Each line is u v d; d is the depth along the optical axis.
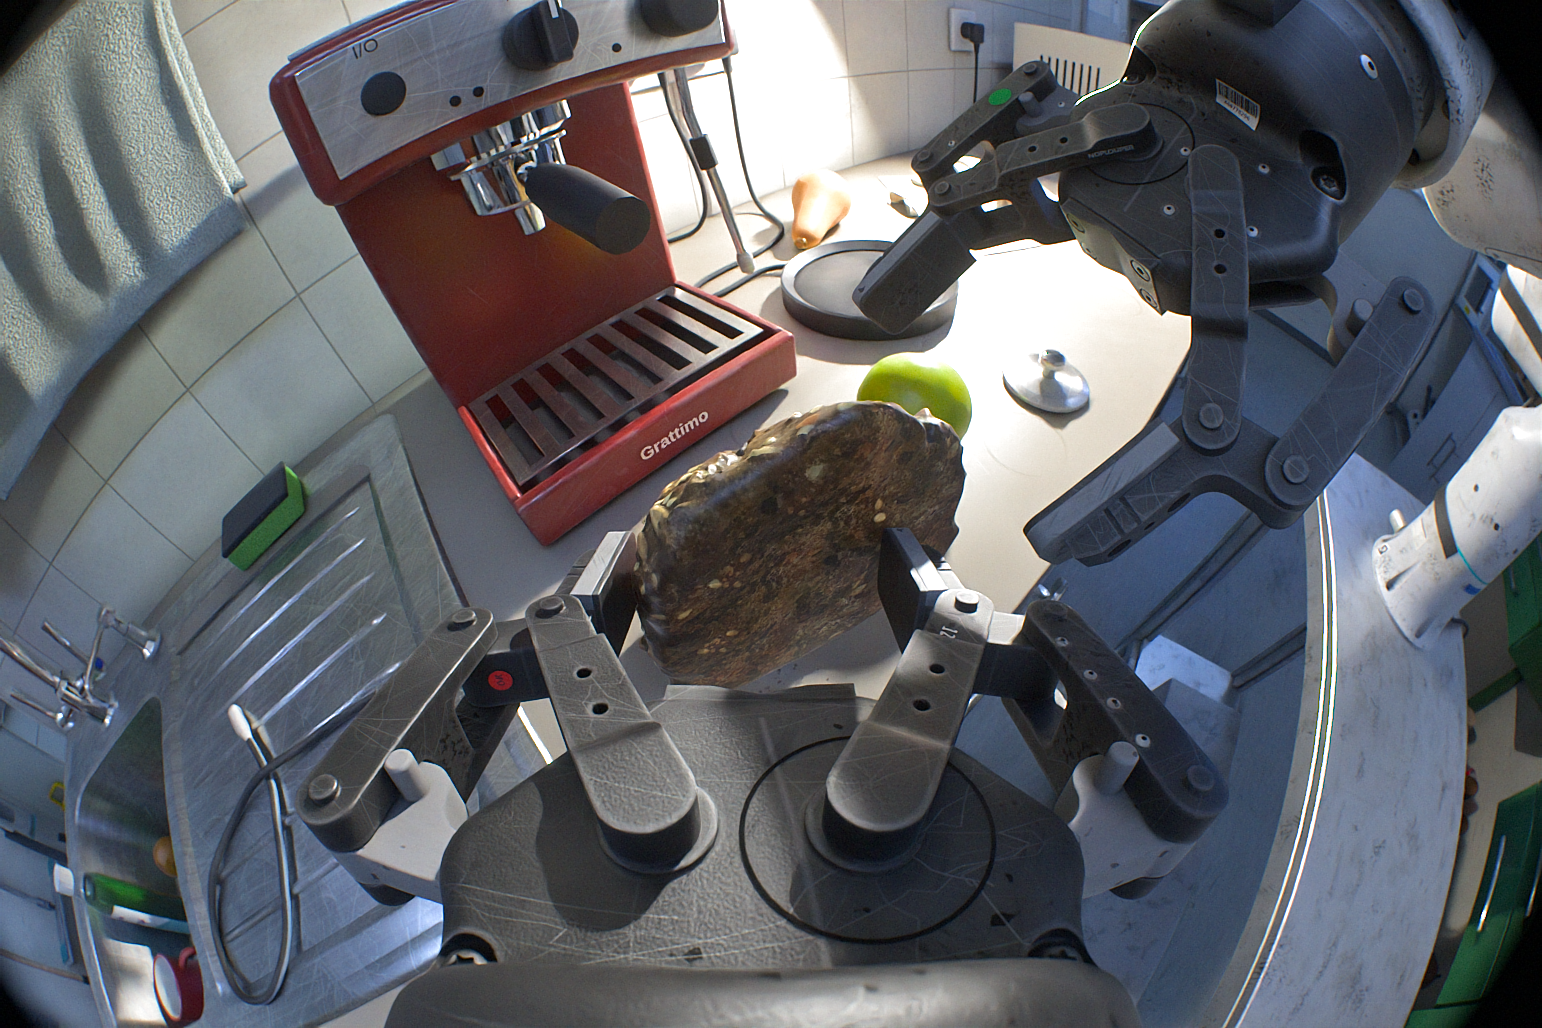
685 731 0.071
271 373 0.354
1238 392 0.064
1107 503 0.085
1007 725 0.991
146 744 0.269
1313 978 0.115
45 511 0.185
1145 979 0.445
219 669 0.280
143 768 0.268
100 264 0.139
